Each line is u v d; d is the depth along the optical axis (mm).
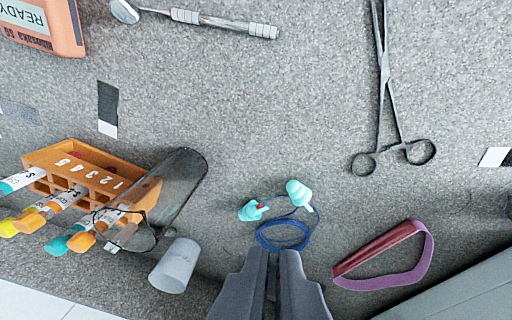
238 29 173
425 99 190
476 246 277
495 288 254
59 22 176
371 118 206
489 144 204
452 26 160
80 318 313
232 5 172
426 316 312
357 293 377
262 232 322
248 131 232
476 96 183
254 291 62
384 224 278
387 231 285
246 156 250
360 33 170
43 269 330
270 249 327
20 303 302
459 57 170
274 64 192
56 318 304
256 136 234
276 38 176
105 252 384
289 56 186
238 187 279
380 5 159
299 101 207
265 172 259
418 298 333
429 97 189
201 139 246
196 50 194
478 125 196
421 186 239
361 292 373
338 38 174
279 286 68
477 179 225
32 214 188
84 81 227
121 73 216
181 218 330
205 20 172
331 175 248
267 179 265
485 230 261
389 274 334
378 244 286
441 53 170
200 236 349
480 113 190
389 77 182
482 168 218
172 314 348
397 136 212
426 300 320
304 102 206
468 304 271
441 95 187
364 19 165
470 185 230
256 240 334
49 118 260
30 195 353
